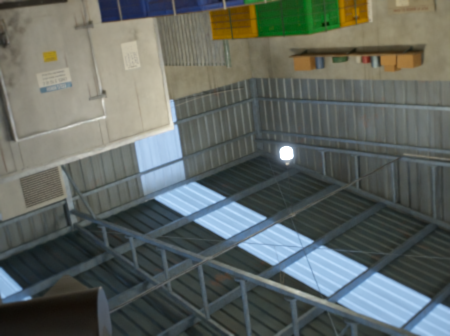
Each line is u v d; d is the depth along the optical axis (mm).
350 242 9171
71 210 9139
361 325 7357
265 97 11716
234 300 7795
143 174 10110
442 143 9121
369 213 9894
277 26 4737
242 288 6392
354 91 10086
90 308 102
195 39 7228
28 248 8862
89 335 100
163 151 10448
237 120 11652
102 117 6268
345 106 10320
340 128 10517
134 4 4150
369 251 8938
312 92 10756
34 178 6436
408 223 9720
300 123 11198
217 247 8819
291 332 7152
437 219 9445
